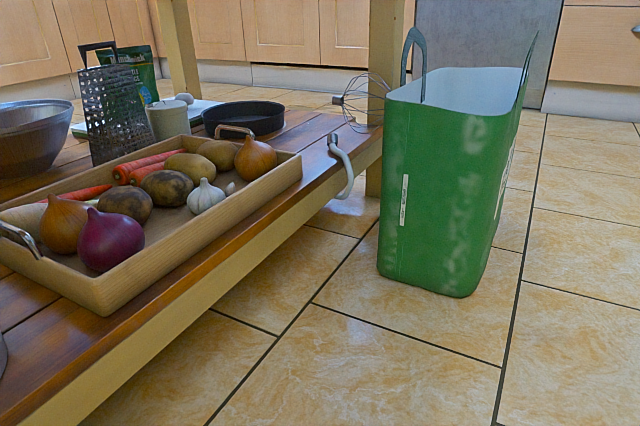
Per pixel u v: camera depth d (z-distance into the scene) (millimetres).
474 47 1775
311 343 637
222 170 713
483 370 581
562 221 947
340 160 788
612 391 541
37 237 514
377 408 533
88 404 386
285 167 654
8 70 1942
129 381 579
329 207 1041
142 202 537
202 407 540
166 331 462
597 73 1591
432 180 639
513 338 633
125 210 523
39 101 844
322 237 914
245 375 587
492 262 812
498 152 591
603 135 1498
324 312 699
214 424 518
